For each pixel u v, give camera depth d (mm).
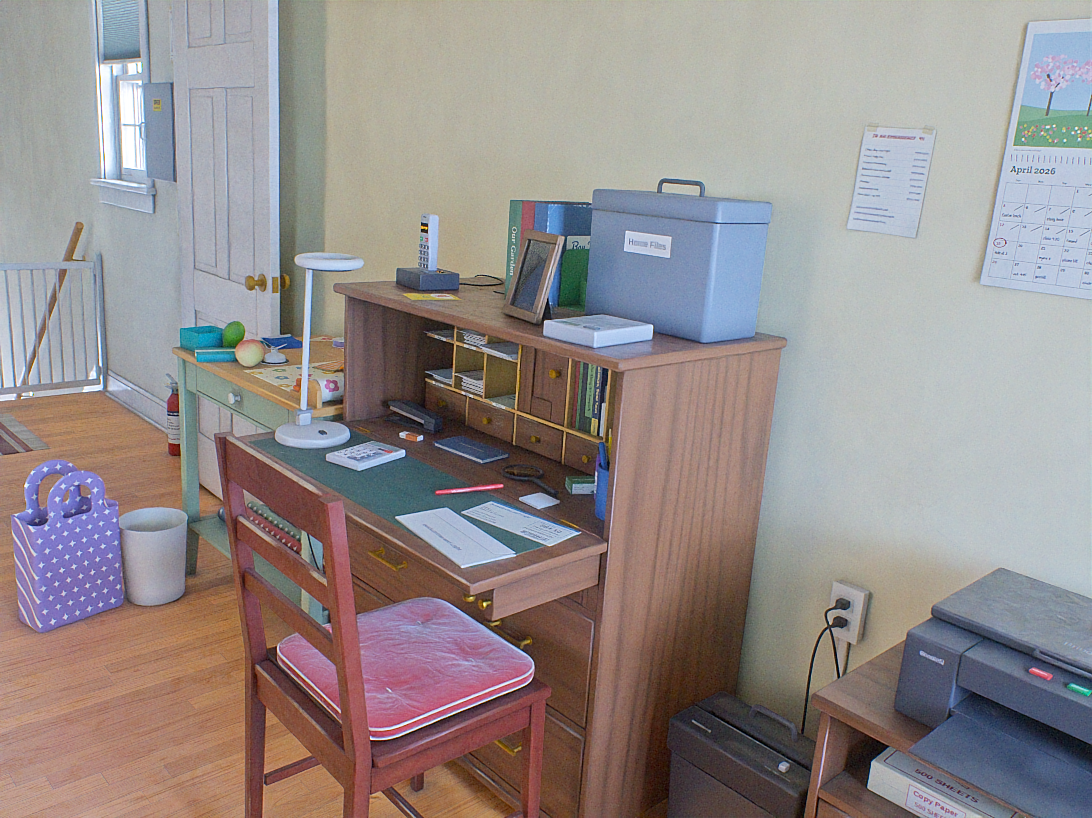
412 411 2320
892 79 1739
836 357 1895
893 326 1798
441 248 2813
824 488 1953
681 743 1853
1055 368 1594
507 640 1916
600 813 1894
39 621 2689
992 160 1627
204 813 2030
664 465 1768
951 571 1774
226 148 3328
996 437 1681
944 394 1741
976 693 1427
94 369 5290
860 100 1789
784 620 2069
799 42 1867
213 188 3454
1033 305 1608
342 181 3170
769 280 1987
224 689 2490
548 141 2422
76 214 5232
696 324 1803
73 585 2750
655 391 1699
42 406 4879
